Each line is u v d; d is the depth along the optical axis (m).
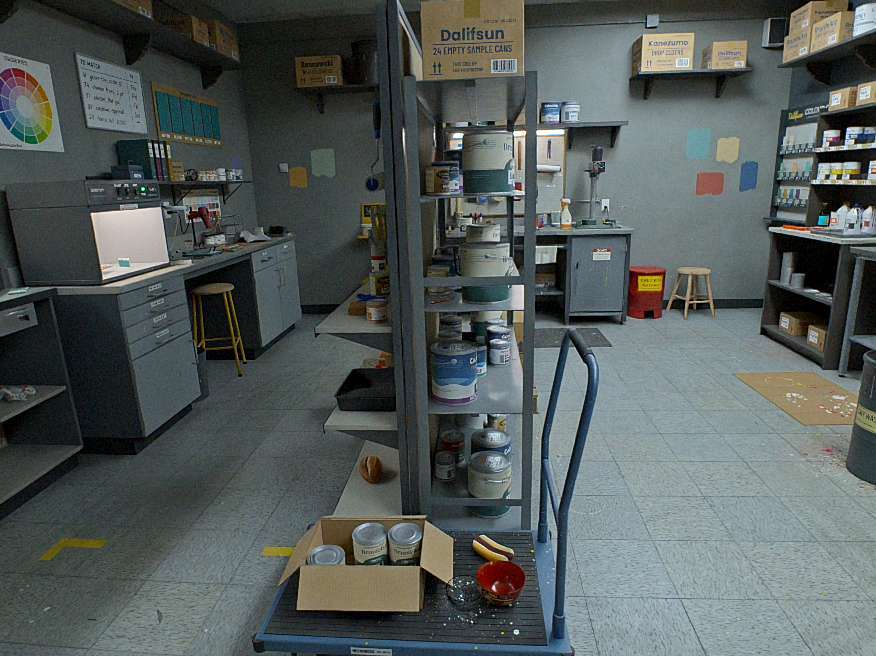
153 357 2.890
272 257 4.468
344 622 1.495
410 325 1.805
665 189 5.295
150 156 3.461
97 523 2.258
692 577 1.847
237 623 1.715
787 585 1.787
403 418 1.896
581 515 2.220
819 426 2.906
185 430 3.128
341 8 4.922
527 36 5.046
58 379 2.621
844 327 3.639
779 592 1.759
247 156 5.470
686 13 4.884
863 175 3.665
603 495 2.354
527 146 1.630
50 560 2.030
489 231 2.643
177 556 2.042
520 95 1.934
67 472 2.679
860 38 3.565
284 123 5.430
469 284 1.757
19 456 2.607
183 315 3.190
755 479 2.427
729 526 2.109
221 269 4.209
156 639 1.657
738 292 5.491
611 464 2.607
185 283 4.209
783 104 5.010
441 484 2.299
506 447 2.228
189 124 4.328
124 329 2.666
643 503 2.284
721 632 1.614
